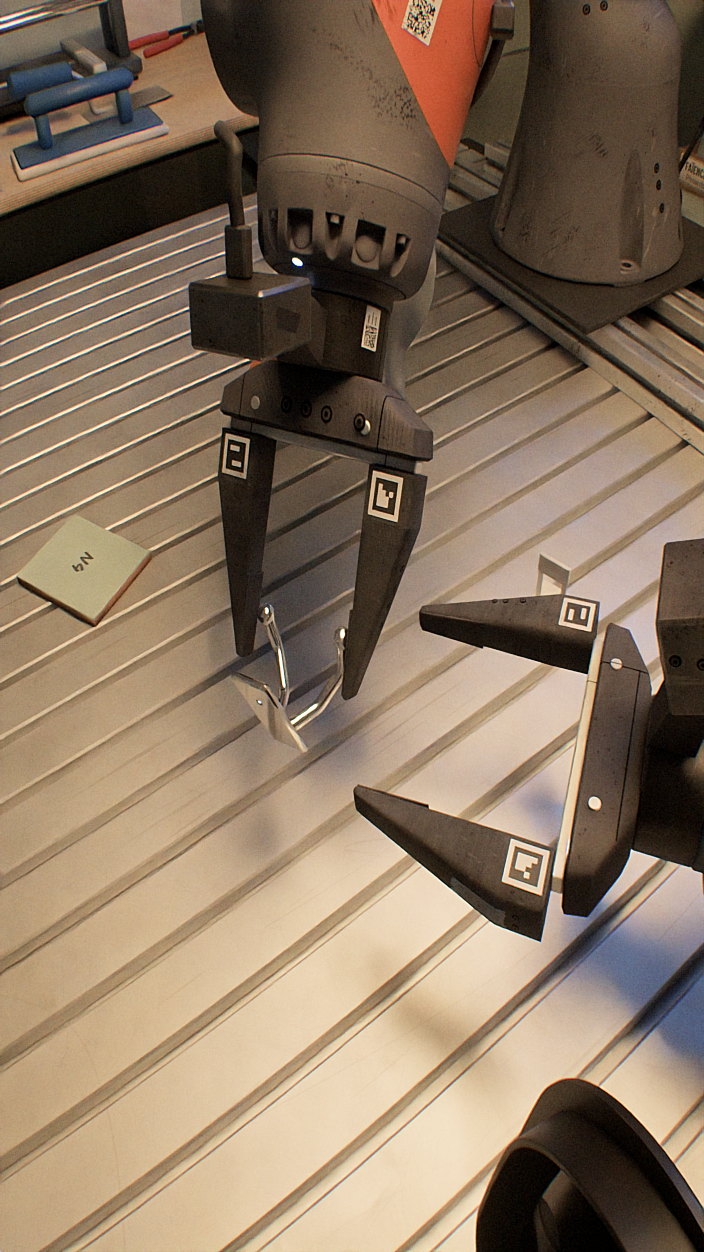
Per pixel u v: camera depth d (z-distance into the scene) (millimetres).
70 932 448
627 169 755
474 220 919
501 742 516
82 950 441
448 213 935
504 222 876
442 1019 409
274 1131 379
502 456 720
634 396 748
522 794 490
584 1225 155
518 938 434
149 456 738
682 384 693
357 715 536
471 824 344
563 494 670
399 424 371
